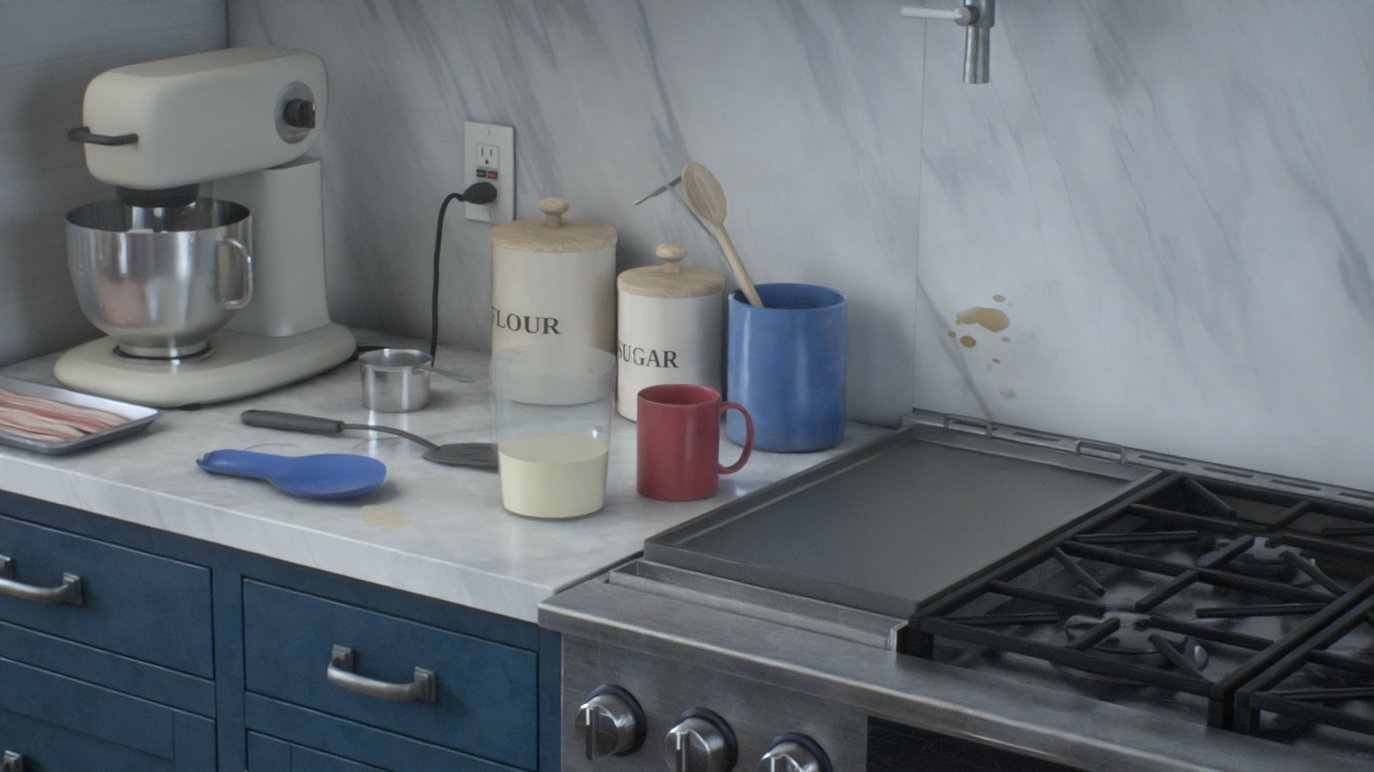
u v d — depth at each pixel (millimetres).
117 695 2959
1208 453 2875
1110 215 2881
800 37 3043
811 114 3055
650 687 2528
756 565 2559
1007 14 2900
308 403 3143
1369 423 2772
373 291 3453
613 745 2526
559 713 2627
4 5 3200
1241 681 2303
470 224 3347
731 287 3158
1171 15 2800
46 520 2965
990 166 2946
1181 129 2819
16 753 3065
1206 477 2843
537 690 2638
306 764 2825
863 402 3092
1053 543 2623
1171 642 2421
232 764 2884
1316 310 2778
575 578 2591
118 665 2949
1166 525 2811
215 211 3250
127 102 3064
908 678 2367
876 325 3063
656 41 3147
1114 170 2869
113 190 3383
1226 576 2542
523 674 2642
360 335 3436
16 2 3214
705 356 3062
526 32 3244
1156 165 2842
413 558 2651
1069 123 2886
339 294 3484
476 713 2685
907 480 2864
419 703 2723
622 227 3225
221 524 2783
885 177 3019
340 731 2789
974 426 2994
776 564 2608
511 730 2665
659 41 3145
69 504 2898
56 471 2899
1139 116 2841
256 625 2824
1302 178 2759
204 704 2889
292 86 3218
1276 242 2787
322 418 3022
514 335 3133
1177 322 2864
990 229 2962
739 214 3133
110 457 2936
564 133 3243
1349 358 2770
